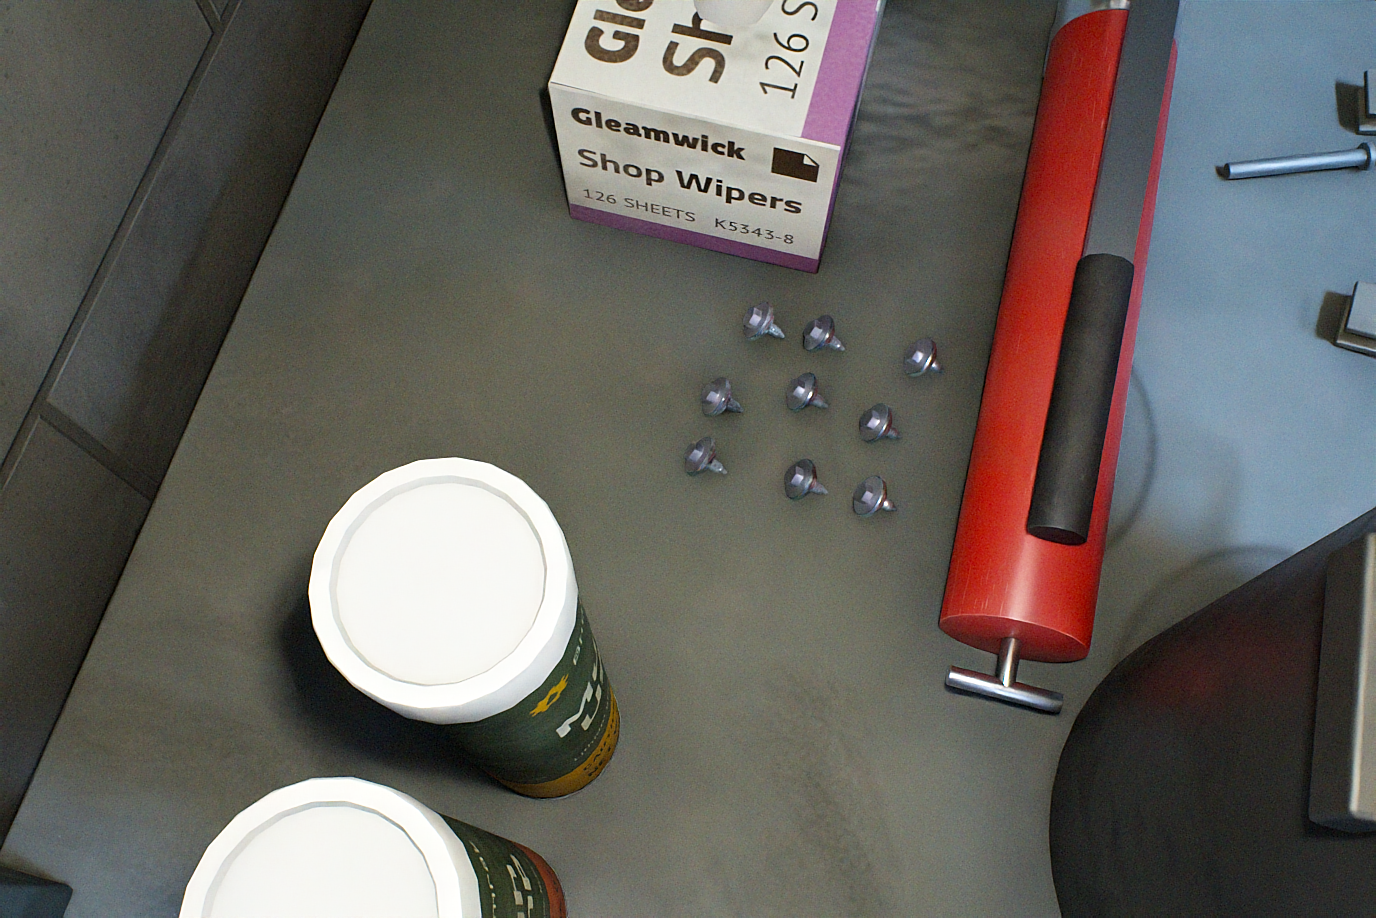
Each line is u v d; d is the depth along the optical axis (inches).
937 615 20.06
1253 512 20.69
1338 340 21.65
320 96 28.08
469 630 10.67
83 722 19.44
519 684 10.67
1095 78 21.16
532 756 14.31
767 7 20.00
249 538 20.51
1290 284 22.22
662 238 22.48
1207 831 12.98
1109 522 20.63
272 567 20.34
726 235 21.80
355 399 21.41
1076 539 17.43
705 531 20.56
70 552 22.58
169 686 19.64
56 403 21.07
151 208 22.47
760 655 19.83
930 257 22.41
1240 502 20.76
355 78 23.79
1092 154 20.56
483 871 11.43
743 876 18.64
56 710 23.41
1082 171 20.47
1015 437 18.94
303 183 22.95
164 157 22.49
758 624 20.01
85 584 23.34
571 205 22.23
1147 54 19.42
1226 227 22.64
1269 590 13.78
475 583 10.82
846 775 19.16
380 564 10.88
